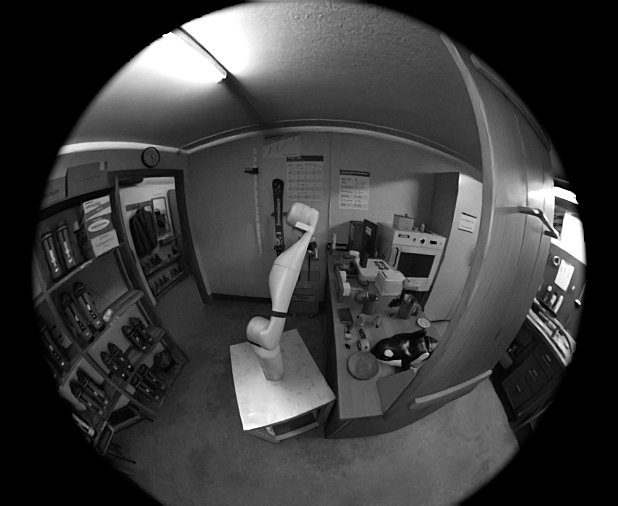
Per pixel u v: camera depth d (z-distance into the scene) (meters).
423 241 1.280
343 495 0.351
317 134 1.296
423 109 0.572
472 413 0.611
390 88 0.476
